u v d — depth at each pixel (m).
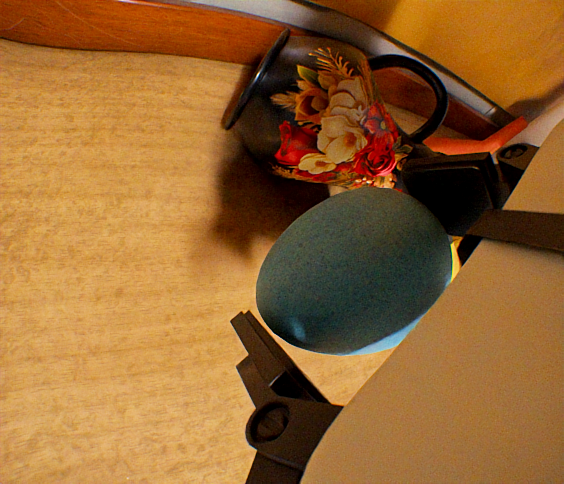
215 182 0.195
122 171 0.170
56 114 0.161
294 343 0.091
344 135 0.155
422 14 0.223
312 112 0.144
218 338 0.158
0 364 0.104
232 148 0.213
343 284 0.080
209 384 0.146
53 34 0.167
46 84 0.165
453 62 0.287
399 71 0.295
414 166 0.104
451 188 0.093
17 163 0.139
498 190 0.078
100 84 0.185
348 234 0.084
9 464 0.093
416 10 0.219
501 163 0.074
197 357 0.149
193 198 0.184
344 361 0.185
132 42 0.198
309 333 0.084
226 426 0.141
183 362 0.145
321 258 0.083
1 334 0.108
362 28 0.252
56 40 0.172
